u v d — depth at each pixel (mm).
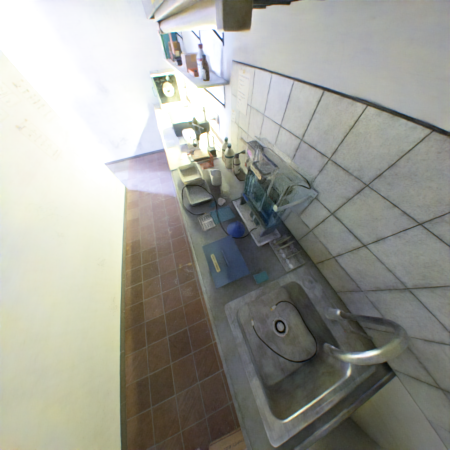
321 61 388
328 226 559
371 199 388
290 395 516
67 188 1199
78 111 2035
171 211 2070
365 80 318
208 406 994
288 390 540
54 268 888
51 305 800
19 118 962
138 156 2925
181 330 1265
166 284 1494
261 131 760
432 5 201
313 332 686
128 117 2340
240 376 502
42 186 987
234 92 879
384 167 337
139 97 2189
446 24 197
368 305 501
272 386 592
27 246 785
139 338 1235
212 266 687
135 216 2038
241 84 777
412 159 288
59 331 791
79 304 963
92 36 1562
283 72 516
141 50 1805
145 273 1566
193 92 1873
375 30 272
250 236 832
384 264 409
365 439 724
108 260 1393
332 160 455
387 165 331
